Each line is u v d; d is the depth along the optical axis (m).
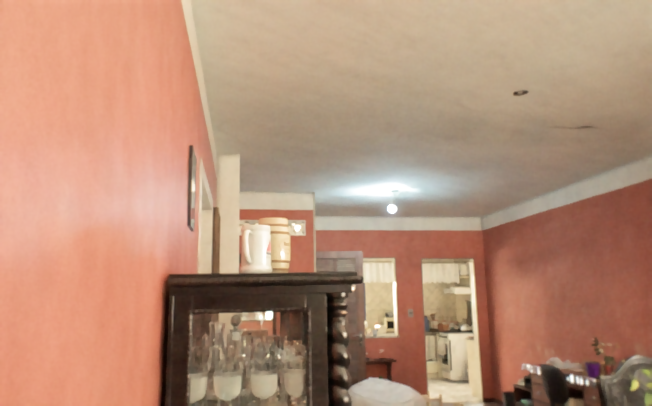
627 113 4.039
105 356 0.925
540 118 4.088
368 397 5.962
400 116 3.963
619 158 5.318
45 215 0.639
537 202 7.146
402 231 8.547
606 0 2.520
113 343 0.980
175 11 1.867
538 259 7.116
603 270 5.870
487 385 8.362
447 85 3.420
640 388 2.736
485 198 7.212
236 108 3.741
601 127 4.346
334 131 4.274
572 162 5.422
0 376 0.530
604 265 5.854
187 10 2.256
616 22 2.719
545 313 6.953
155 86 1.431
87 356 0.818
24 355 0.585
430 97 3.611
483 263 8.665
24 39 0.583
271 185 6.163
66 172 0.713
